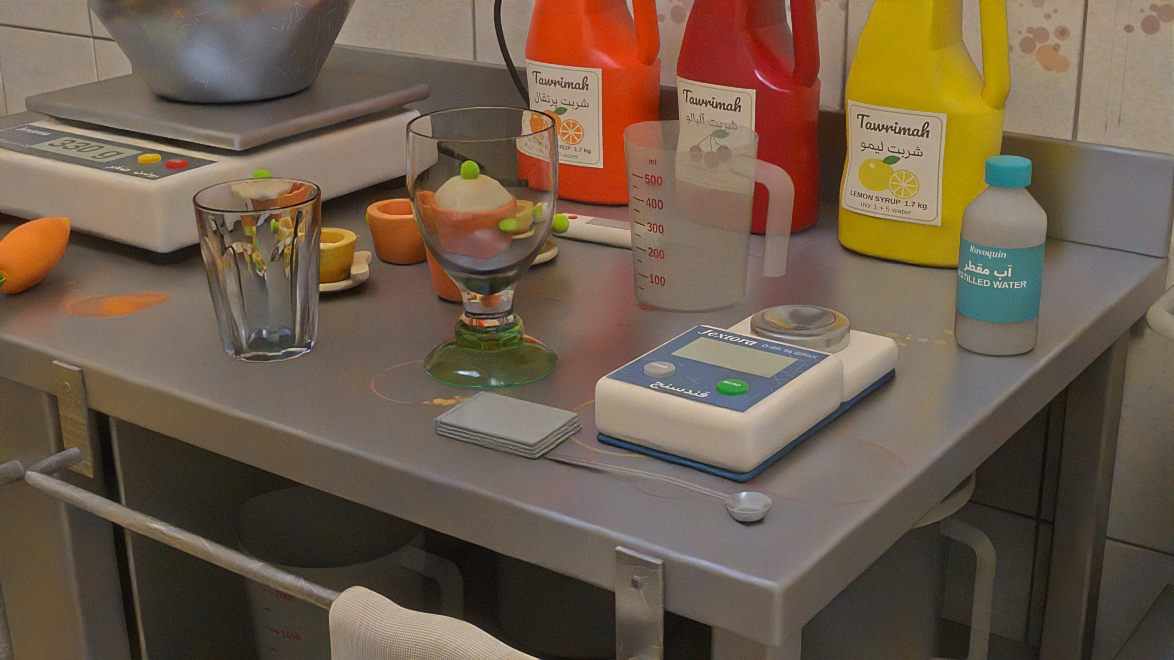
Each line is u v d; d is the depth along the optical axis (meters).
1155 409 1.257
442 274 1.121
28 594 1.206
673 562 0.783
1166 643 1.209
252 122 1.274
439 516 0.874
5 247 1.152
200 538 0.938
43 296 1.160
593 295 1.144
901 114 1.162
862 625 1.394
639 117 1.337
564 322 1.092
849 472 0.864
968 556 1.401
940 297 1.130
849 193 1.213
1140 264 1.194
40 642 1.218
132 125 1.307
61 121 1.389
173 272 1.208
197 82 1.314
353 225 1.318
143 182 1.196
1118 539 1.312
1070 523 1.268
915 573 1.440
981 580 1.401
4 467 1.147
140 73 1.349
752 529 0.804
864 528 0.817
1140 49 1.180
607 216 1.331
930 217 1.175
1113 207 1.218
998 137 1.172
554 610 1.427
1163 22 1.164
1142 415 1.265
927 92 1.149
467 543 1.548
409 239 1.204
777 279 1.172
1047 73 1.228
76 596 1.169
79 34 1.925
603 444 0.903
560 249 1.248
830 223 1.304
